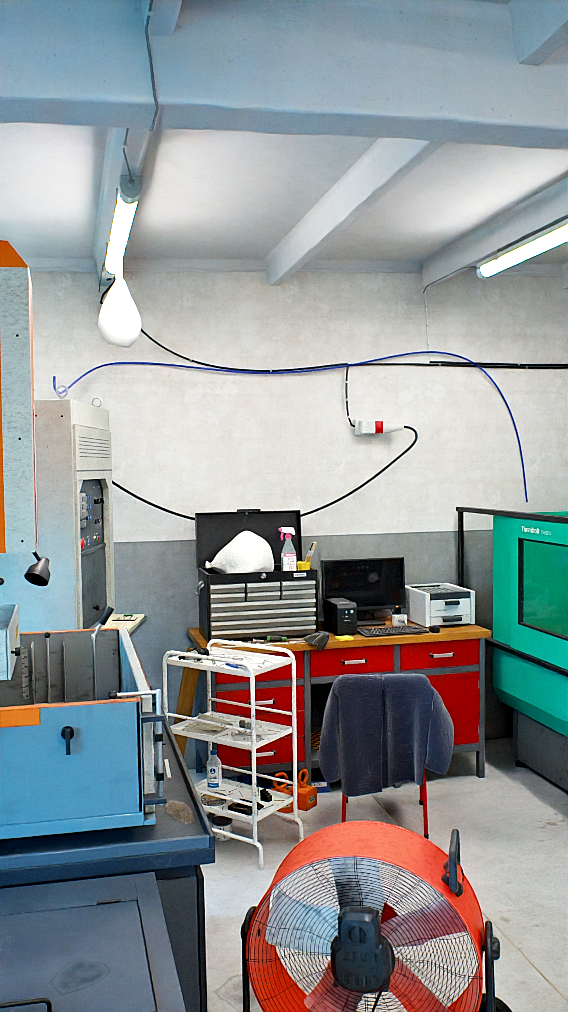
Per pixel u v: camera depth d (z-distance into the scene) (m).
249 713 4.551
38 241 4.382
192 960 2.353
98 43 2.000
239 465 5.105
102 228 4.067
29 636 3.297
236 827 4.271
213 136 3.074
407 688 4.066
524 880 3.659
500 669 4.955
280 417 5.153
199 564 4.947
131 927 1.970
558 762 4.608
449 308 5.385
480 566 5.506
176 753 3.035
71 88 1.991
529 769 5.013
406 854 2.338
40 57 1.970
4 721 2.243
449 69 2.212
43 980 1.751
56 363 4.830
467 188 3.818
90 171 3.376
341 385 5.236
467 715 4.856
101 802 2.316
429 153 2.944
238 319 5.068
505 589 4.880
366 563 5.090
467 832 4.164
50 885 2.180
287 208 4.019
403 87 2.186
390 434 5.324
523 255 4.178
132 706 2.326
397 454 5.340
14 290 2.583
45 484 3.505
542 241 3.988
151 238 4.443
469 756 5.264
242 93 2.087
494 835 4.122
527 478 5.562
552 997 2.826
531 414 5.551
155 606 5.019
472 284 5.416
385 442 5.318
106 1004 1.666
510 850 3.954
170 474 5.009
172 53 2.042
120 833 2.431
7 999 1.682
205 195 3.763
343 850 2.333
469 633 4.816
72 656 3.339
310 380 5.188
